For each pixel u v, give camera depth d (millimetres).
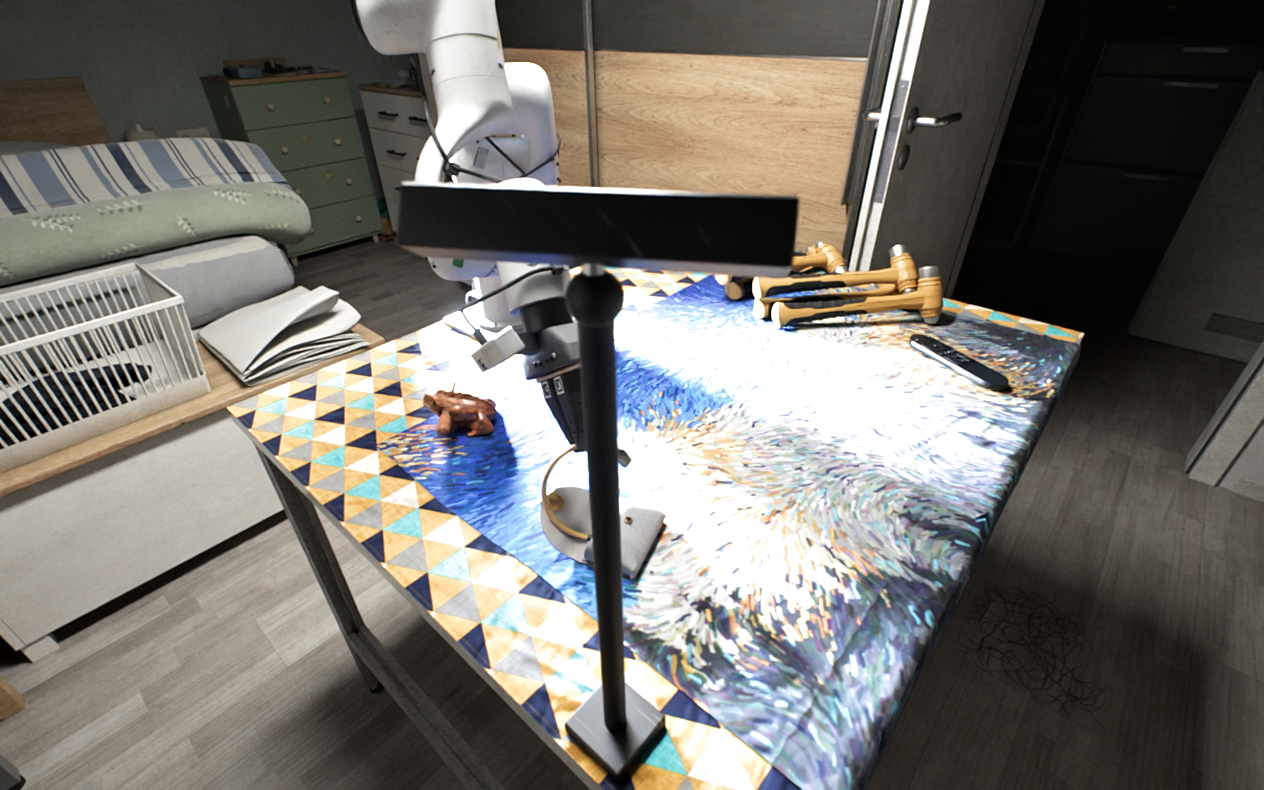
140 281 1609
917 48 1103
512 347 571
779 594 590
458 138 630
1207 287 2372
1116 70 2937
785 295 1196
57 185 1740
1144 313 2541
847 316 1111
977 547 639
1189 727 1206
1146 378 2315
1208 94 2767
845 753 462
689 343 1032
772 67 1578
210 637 1414
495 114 648
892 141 1198
